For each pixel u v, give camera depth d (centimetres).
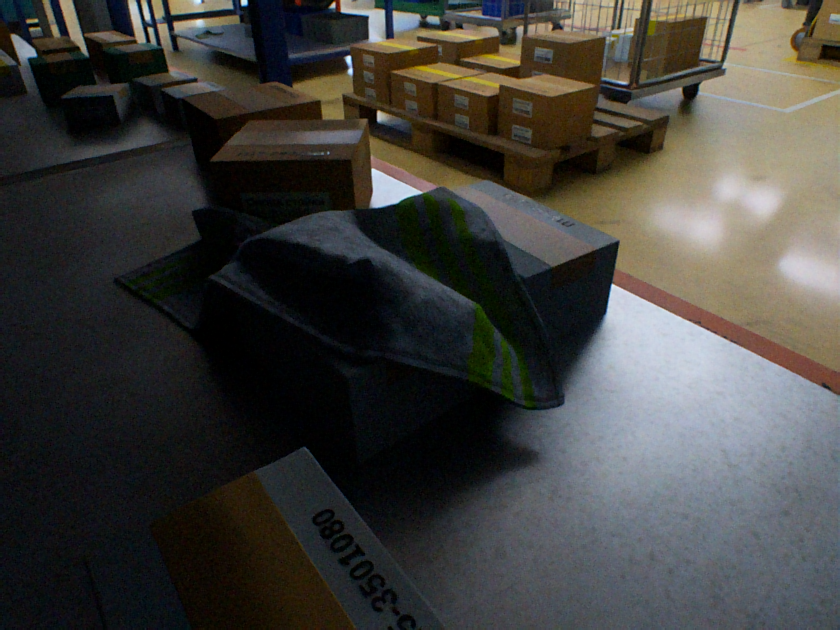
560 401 36.9
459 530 31.9
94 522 32.7
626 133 220.6
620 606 28.1
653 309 49.6
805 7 641.9
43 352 46.1
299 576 22.3
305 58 357.1
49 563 30.6
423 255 46.3
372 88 257.7
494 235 44.2
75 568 30.3
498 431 38.1
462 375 34.6
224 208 54.8
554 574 29.6
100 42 134.1
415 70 244.9
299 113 74.6
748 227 179.6
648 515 32.5
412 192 72.1
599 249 44.2
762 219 184.2
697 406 39.7
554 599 28.5
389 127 266.6
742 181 211.1
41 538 31.8
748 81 342.5
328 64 403.2
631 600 28.4
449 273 44.7
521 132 203.9
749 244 170.2
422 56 252.9
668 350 44.9
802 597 28.2
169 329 48.5
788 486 33.9
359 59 257.0
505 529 31.9
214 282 40.7
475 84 221.5
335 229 43.2
